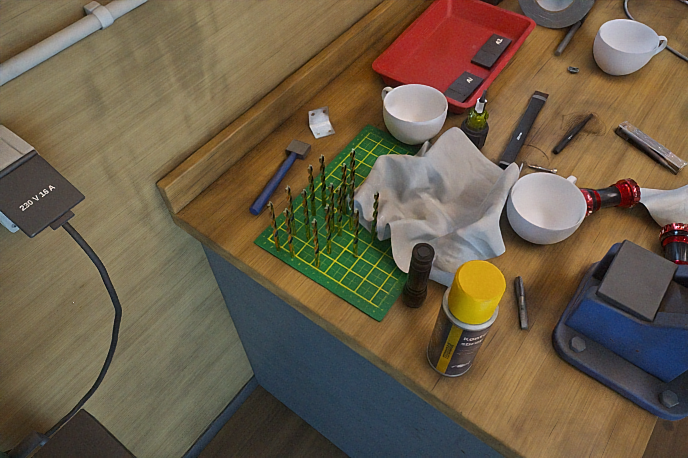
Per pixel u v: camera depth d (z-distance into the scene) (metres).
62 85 0.575
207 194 0.818
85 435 0.554
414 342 0.677
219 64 0.755
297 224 0.781
